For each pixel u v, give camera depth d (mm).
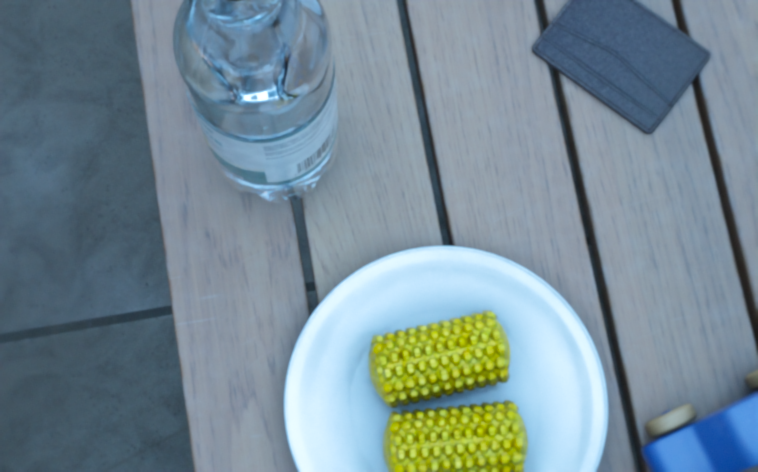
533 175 840
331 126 744
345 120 848
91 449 1526
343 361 801
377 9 867
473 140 845
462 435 749
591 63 854
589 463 777
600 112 851
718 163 849
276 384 806
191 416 800
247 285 821
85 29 1654
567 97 854
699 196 838
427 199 835
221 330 813
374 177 839
